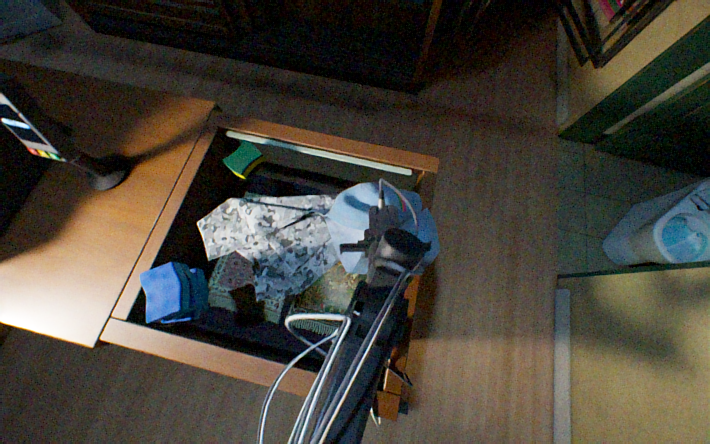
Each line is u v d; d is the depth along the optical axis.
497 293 1.438
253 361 0.528
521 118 1.793
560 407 1.237
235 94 1.838
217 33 1.829
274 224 0.606
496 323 1.391
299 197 0.624
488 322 1.393
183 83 1.864
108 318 0.552
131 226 0.612
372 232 0.383
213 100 1.821
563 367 1.272
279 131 0.694
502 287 1.448
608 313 1.122
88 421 1.245
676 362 0.855
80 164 0.580
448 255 1.501
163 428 1.239
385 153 0.676
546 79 1.899
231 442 1.224
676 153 1.558
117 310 0.555
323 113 1.794
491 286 1.450
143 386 1.291
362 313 0.287
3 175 0.585
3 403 1.265
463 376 1.314
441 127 1.766
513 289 1.445
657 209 1.392
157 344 0.536
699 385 0.788
